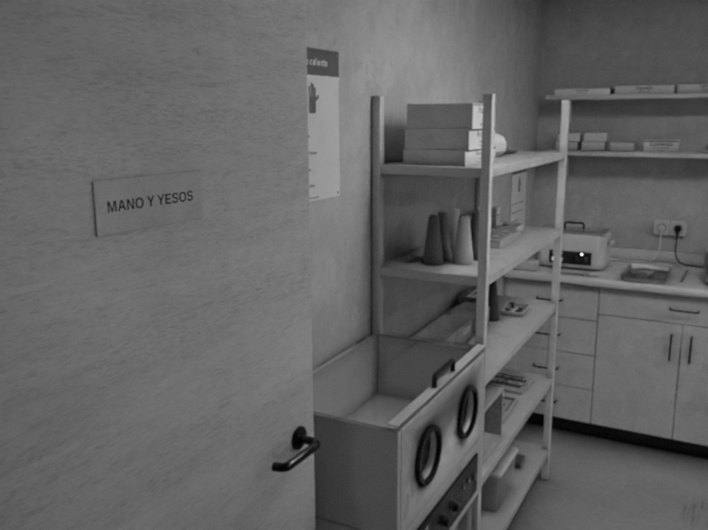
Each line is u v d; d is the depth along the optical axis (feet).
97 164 3.282
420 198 8.838
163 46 3.560
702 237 12.643
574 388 12.313
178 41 3.645
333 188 6.859
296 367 4.921
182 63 3.685
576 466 11.473
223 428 4.288
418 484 5.809
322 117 6.552
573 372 12.268
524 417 9.308
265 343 4.574
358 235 7.444
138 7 3.397
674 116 12.492
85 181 3.234
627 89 12.054
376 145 7.472
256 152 4.294
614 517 10.020
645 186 12.933
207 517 4.241
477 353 6.938
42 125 3.014
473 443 7.084
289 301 4.764
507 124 11.866
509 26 11.443
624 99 12.826
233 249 4.198
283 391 4.811
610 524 9.849
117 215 3.402
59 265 3.158
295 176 4.676
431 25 8.627
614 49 12.749
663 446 12.002
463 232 7.758
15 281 2.978
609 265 12.713
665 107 12.533
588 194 13.438
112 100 3.319
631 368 11.786
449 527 6.588
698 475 11.172
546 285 12.206
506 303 10.195
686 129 12.440
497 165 7.363
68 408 3.280
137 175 3.498
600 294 11.800
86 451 3.397
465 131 7.182
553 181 13.703
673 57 12.326
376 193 7.578
